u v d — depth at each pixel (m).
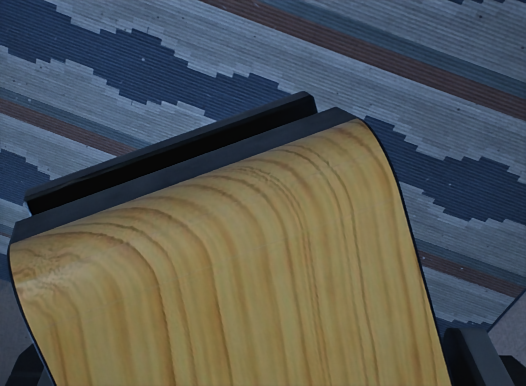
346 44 1.125
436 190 1.277
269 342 0.115
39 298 0.107
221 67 1.199
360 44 1.120
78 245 0.110
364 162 0.112
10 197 1.517
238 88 1.220
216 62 1.195
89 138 1.362
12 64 1.284
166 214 0.111
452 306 1.464
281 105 0.143
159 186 0.119
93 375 0.111
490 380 0.136
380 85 1.160
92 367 0.110
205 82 1.226
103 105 1.303
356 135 0.115
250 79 1.203
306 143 0.116
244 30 1.145
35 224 0.120
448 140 1.203
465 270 1.391
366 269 0.115
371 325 0.117
